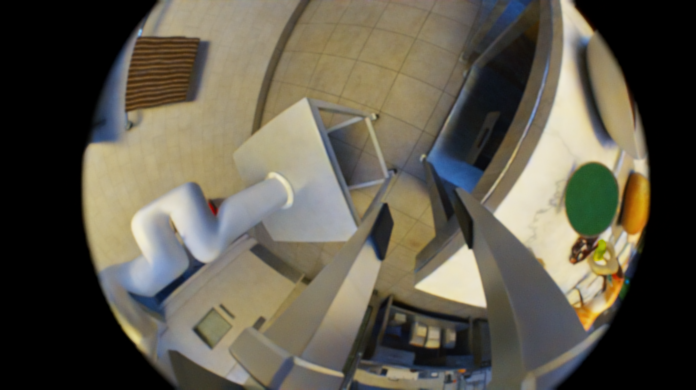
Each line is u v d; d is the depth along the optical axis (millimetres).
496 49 298
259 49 704
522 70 401
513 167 116
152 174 382
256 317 1124
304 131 346
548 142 78
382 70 818
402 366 770
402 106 881
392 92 862
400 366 769
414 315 1401
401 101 870
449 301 1433
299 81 981
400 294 1576
